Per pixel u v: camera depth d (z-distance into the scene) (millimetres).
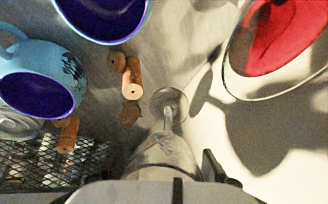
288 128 166
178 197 71
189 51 274
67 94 273
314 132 148
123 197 73
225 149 223
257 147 188
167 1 211
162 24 232
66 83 200
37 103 247
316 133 147
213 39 266
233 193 78
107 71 272
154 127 413
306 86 162
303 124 157
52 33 213
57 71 192
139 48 252
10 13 189
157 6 213
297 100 165
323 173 137
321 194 135
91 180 107
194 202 71
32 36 211
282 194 158
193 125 290
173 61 283
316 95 153
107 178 113
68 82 202
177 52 271
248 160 193
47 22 203
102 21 201
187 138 295
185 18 232
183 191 77
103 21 202
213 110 258
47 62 186
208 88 280
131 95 233
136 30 166
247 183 188
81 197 73
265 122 187
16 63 175
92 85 288
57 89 270
